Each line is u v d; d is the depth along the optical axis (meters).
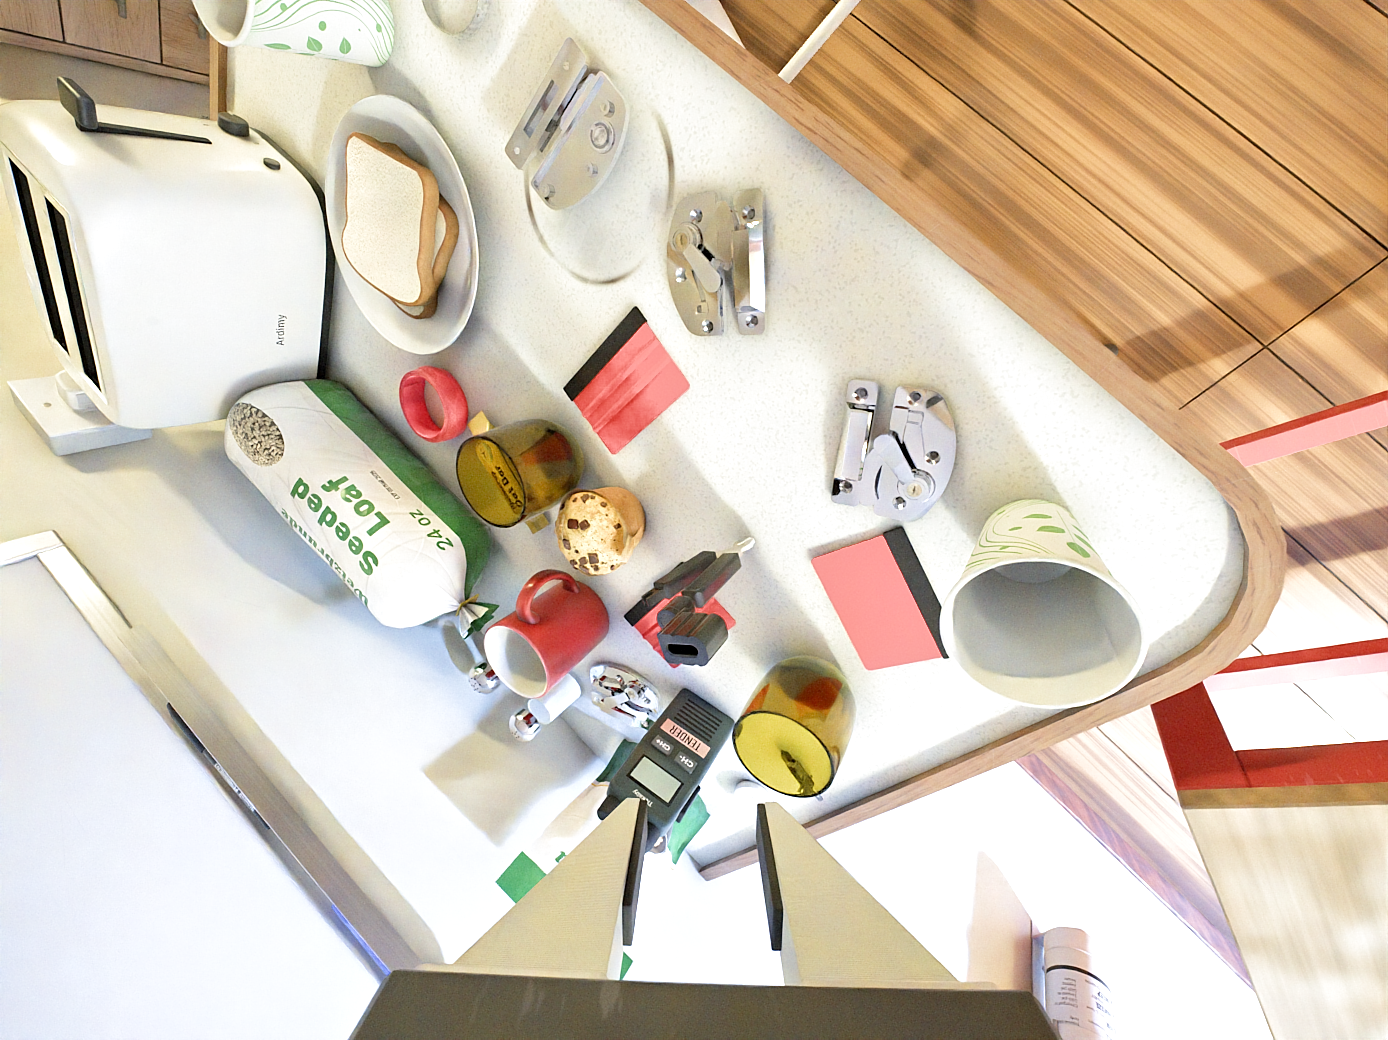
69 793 0.398
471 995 0.062
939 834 0.863
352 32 0.389
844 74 0.877
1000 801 0.998
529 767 0.602
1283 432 0.677
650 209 0.366
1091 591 0.282
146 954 0.369
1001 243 0.859
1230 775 0.330
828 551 0.396
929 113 0.842
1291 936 0.322
